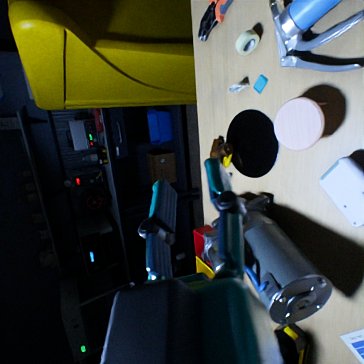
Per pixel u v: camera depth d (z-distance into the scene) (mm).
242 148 648
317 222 492
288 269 389
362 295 439
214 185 153
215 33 654
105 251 2041
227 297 87
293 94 483
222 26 624
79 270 2498
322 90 430
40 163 2114
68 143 2195
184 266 2715
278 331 593
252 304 89
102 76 988
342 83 399
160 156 2235
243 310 83
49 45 692
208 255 491
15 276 2171
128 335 75
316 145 461
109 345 76
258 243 461
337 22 387
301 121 416
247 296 89
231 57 618
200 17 698
